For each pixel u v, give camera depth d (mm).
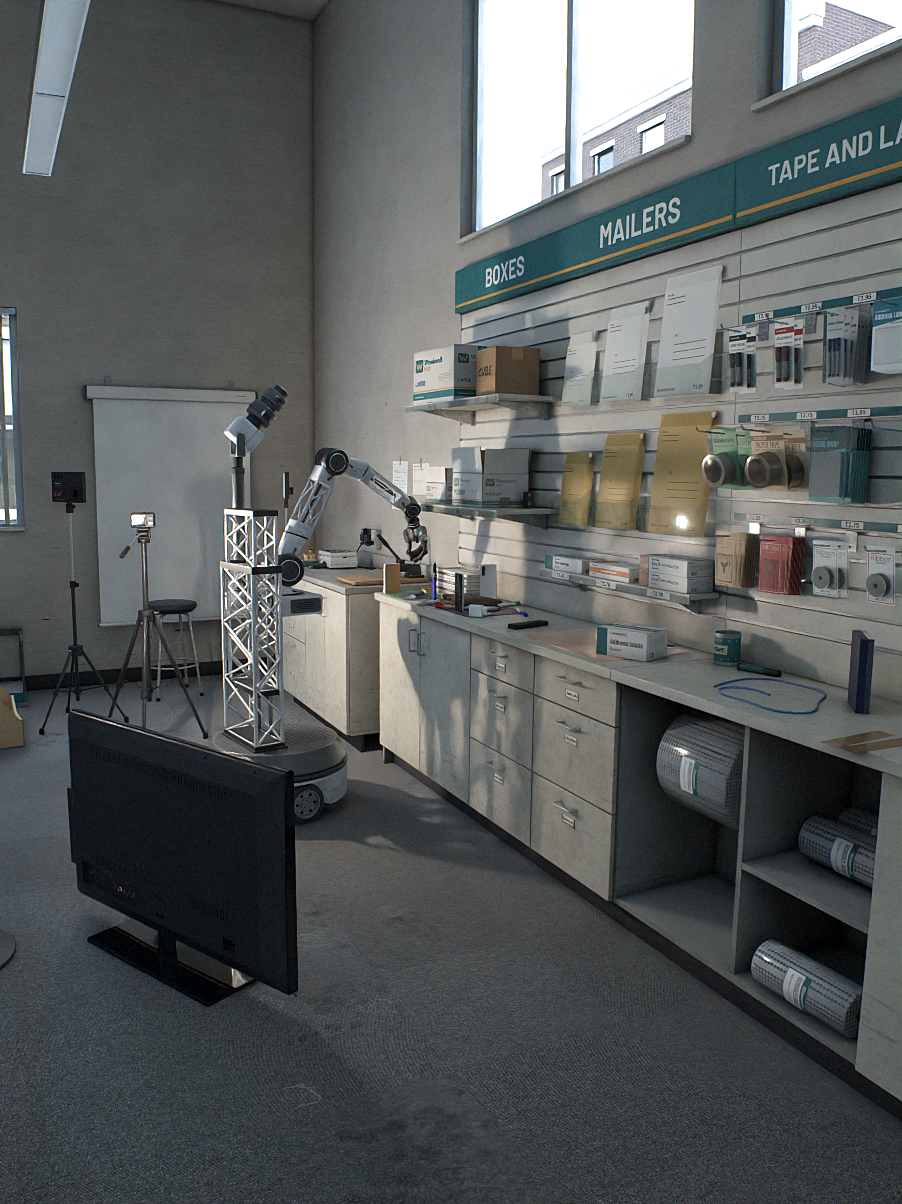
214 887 2546
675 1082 2216
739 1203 1829
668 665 2896
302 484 6739
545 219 3881
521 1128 2055
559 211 3785
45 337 5869
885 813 1996
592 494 3653
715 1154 1970
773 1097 2156
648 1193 1859
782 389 2752
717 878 3091
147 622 4729
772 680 2695
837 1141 2003
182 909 2647
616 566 3333
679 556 3167
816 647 2688
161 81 5975
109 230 5956
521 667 3369
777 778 2464
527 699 3342
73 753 2909
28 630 6039
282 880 2427
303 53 6355
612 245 3400
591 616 3701
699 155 3034
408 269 5134
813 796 2536
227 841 2490
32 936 2877
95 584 6192
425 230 4917
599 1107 2126
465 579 4357
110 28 5798
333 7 5991
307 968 2729
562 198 3754
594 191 3563
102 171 5891
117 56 5838
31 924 2954
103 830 2851
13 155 5652
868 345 2470
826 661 2657
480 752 3688
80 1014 2465
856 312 2428
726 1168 1927
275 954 2452
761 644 2884
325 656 5035
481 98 4483
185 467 6283
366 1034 2406
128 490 6138
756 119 2800
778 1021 2398
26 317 5805
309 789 3843
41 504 5982
